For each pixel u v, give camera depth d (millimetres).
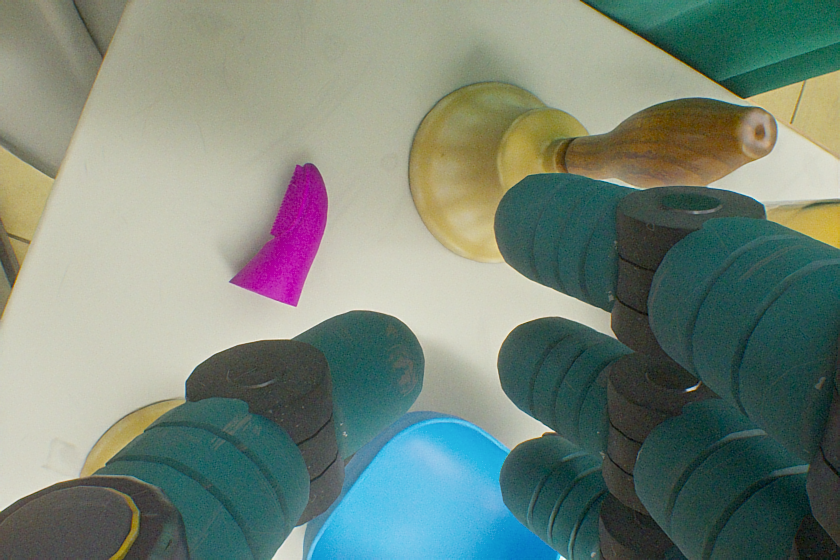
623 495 142
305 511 147
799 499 103
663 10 350
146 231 274
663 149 184
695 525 114
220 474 120
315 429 143
